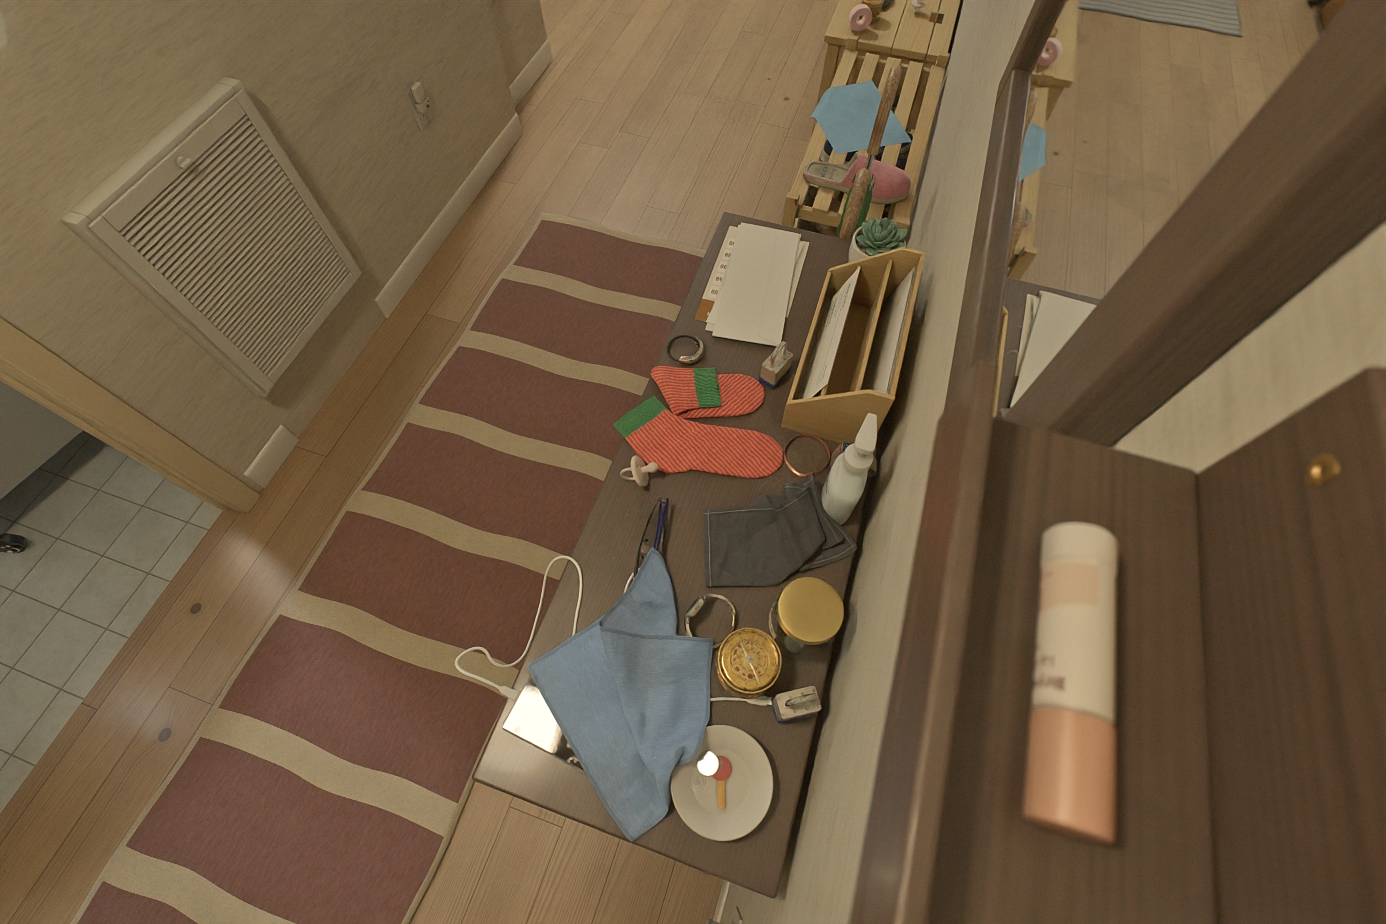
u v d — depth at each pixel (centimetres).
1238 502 15.3
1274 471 14.5
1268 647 13.2
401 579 159.1
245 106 131.9
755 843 64.2
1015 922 12.4
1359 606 11.5
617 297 203.7
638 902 127.5
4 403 145.8
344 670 148.5
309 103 151.9
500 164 235.4
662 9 286.8
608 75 262.4
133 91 115.8
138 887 127.8
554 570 160.0
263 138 137.8
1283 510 13.9
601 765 66.7
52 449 158.9
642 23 281.2
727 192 228.2
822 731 71.1
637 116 249.2
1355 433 12.6
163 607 156.0
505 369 190.1
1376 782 10.3
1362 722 10.8
